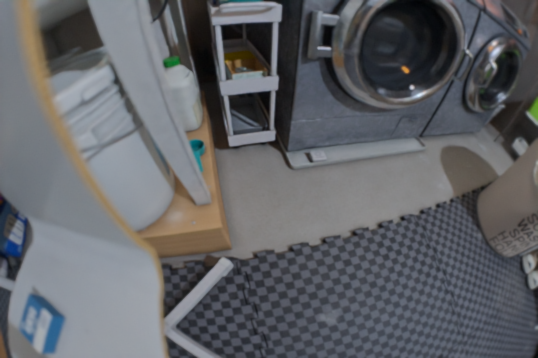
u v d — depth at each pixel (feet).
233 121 2.950
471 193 2.520
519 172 1.457
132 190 1.174
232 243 2.176
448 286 1.660
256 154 2.924
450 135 3.379
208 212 1.606
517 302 1.214
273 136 2.703
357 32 1.302
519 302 1.198
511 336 0.889
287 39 1.772
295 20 1.457
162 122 0.947
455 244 1.970
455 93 2.285
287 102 2.334
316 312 1.660
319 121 2.444
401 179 2.683
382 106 2.115
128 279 0.681
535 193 1.155
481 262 1.760
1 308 1.057
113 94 0.773
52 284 0.605
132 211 1.279
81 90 0.582
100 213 0.446
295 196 2.527
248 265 1.959
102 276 0.676
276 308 1.697
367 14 1.146
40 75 0.180
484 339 1.066
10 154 0.302
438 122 2.852
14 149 0.287
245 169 2.767
